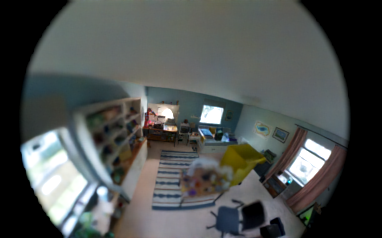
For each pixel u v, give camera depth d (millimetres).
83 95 571
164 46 240
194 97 3414
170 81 1223
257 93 650
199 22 113
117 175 902
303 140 909
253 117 3055
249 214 598
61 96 275
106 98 1022
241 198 1351
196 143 3619
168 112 3499
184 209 1183
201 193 1039
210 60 315
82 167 533
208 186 1199
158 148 3113
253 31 87
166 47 248
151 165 2244
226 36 139
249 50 157
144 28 134
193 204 1308
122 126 1280
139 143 2006
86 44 113
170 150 3133
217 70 422
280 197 966
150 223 791
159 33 162
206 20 103
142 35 164
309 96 149
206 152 3207
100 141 760
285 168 1248
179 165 2459
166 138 3565
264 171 1804
